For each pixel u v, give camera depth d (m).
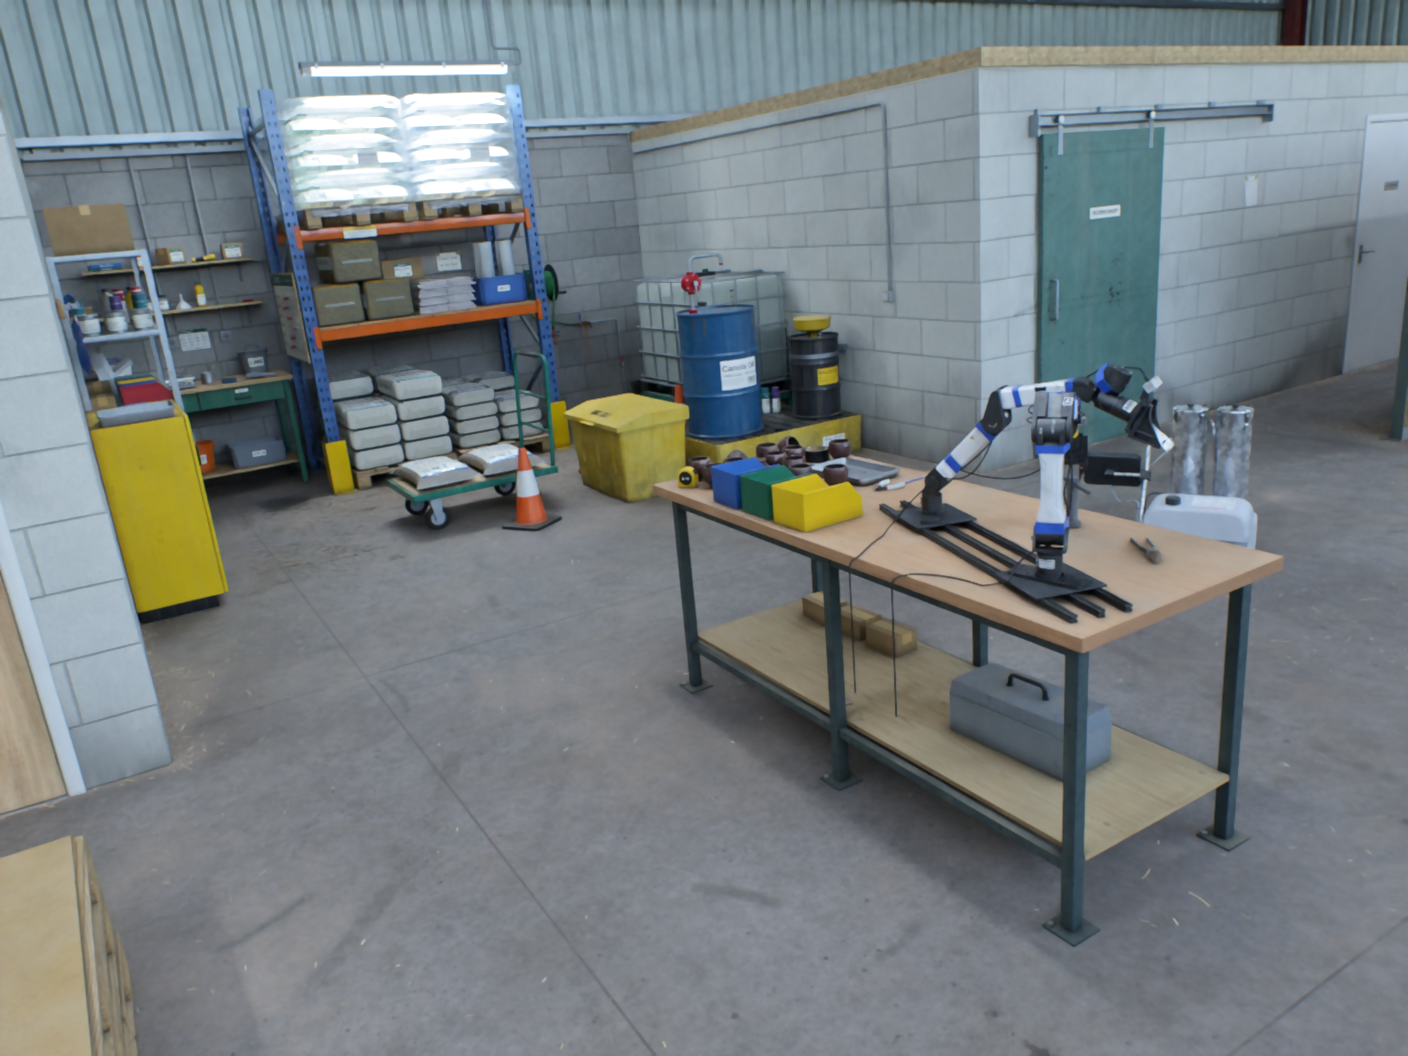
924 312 7.023
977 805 2.857
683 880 2.974
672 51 10.262
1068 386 2.830
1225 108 7.380
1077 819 2.526
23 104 7.674
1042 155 6.522
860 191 7.297
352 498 7.764
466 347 9.479
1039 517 2.555
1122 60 6.760
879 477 3.695
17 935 2.267
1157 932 2.604
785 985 2.540
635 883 2.980
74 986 2.089
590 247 9.908
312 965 2.761
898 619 4.660
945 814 3.176
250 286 8.440
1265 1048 2.236
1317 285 8.504
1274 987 2.398
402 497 7.659
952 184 6.554
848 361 7.832
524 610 5.181
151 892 3.144
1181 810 3.090
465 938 2.813
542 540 6.306
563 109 9.820
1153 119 6.969
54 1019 2.003
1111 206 6.933
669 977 2.601
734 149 8.475
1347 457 6.518
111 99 7.948
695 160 9.004
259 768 3.838
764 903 2.845
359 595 5.619
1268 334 8.286
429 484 6.608
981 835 3.057
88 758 3.773
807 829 3.163
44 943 2.231
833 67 11.275
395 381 7.991
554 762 3.691
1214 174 7.521
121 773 3.842
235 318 8.431
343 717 4.190
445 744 3.893
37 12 7.605
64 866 2.512
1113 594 2.480
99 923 2.508
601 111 10.020
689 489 3.841
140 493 5.328
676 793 3.424
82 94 7.847
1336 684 3.742
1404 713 3.510
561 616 5.057
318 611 5.430
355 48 8.796
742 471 3.692
